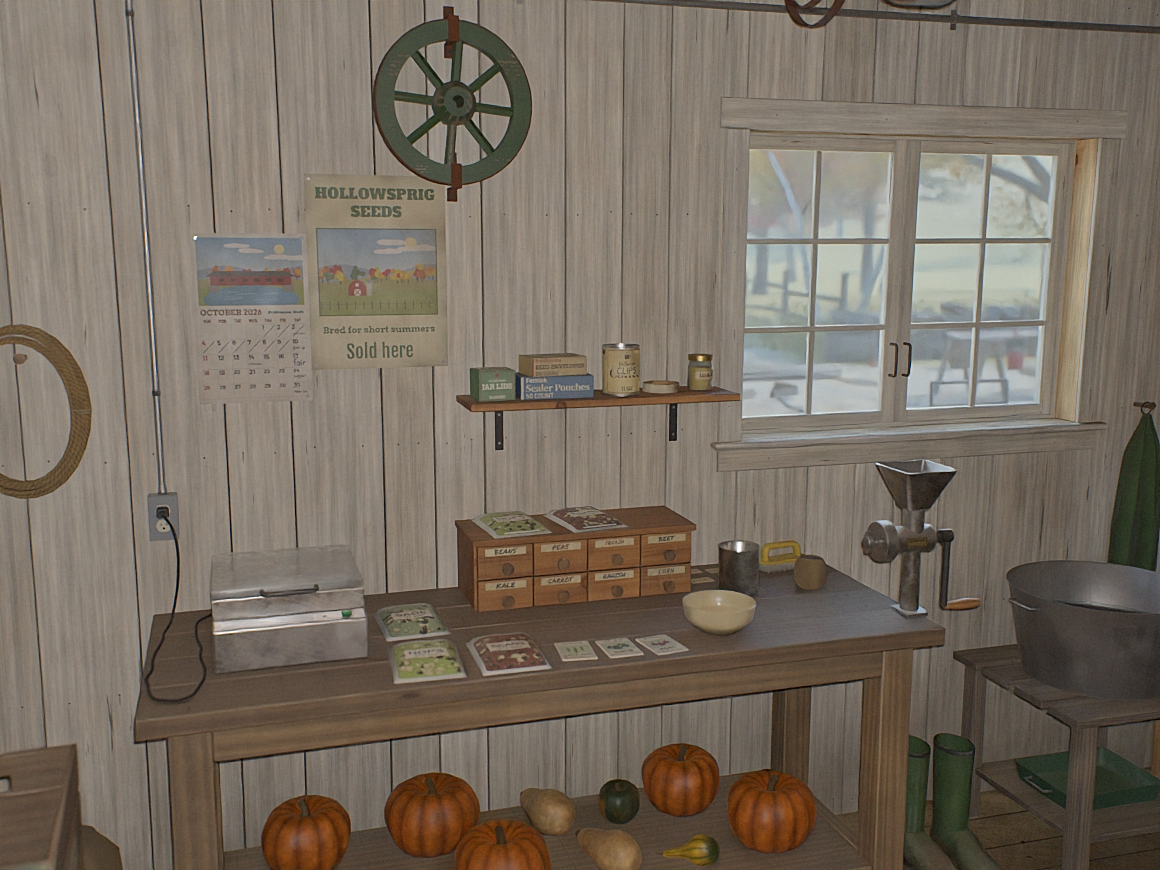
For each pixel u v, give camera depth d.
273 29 2.875
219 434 2.974
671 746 3.365
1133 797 3.481
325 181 2.947
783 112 3.278
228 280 2.916
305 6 2.868
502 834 2.838
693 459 3.393
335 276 2.993
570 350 3.222
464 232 3.078
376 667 2.619
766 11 3.214
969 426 3.693
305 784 3.224
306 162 2.928
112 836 3.065
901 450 3.584
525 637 2.741
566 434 3.263
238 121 2.864
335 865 2.994
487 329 3.141
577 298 3.203
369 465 3.105
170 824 3.105
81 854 2.187
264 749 2.475
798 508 3.527
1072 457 3.807
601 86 3.124
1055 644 3.351
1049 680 3.405
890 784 2.989
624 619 2.950
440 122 3.012
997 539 3.770
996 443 3.686
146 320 2.877
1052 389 3.861
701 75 3.204
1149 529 3.860
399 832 3.025
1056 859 3.504
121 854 3.080
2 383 2.804
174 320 2.896
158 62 2.790
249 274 2.928
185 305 2.898
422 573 3.200
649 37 3.142
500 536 3.000
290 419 3.023
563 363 3.077
